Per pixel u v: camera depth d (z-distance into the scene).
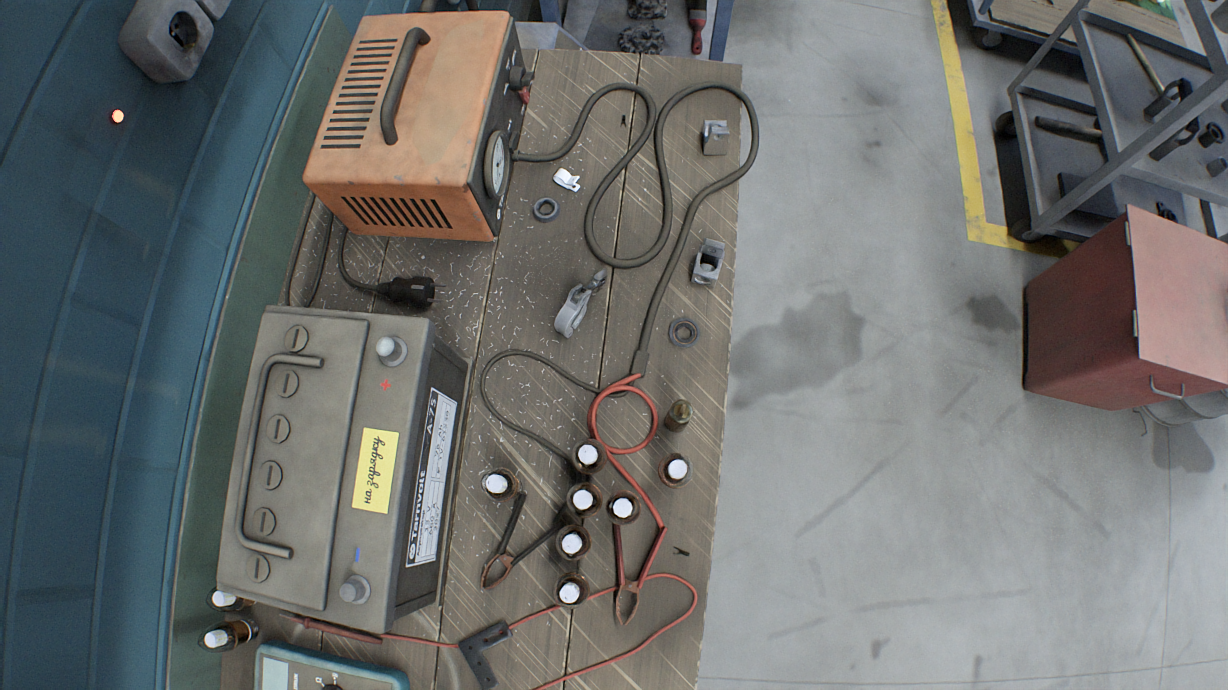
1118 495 1.371
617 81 0.757
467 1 1.058
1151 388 1.047
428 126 0.572
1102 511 1.364
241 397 0.641
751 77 1.679
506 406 0.664
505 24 0.604
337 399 0.492
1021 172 1.596
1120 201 1.407
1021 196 1.578
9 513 0.338
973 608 1.328
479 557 0.628
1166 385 1.085
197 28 0.438
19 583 0.343
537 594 0.618
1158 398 1.183
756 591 1.363
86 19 0.348
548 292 0.692
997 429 1.427
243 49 0.561
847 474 1.417
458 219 0.634
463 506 0.640
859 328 1.498
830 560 1.373
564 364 0.672
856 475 1.416
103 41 0.372
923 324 1.496
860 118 1.641
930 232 1.554
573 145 0.728
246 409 0.492
